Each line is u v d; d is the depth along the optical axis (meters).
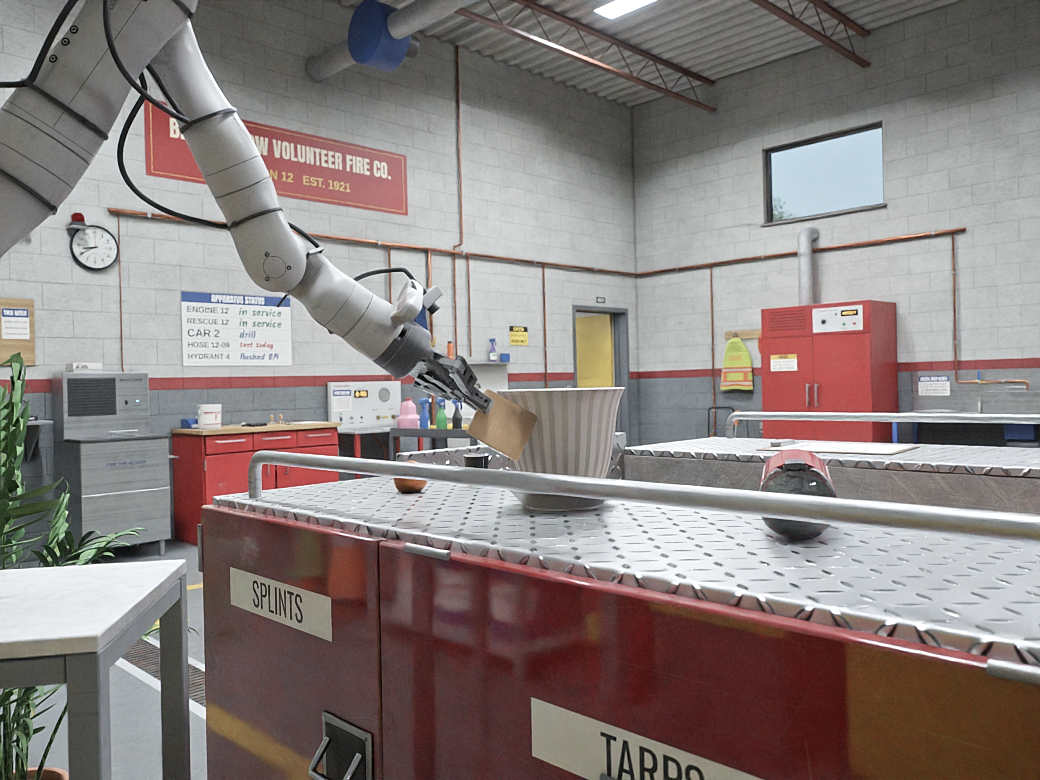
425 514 1.173
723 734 0.692
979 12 8.142
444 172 8.825
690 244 10.532
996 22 8.038
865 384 8.305
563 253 10.138
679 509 1.162
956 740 0.564
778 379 8.970
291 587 1.196
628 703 0.763
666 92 9.540
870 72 8.895
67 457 5.888
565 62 9.593
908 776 0.587
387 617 1.029
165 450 6.098
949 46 8.338
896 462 1.738
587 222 10.467
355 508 1.249
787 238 9.598
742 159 9.991
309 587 1.161
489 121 9.301
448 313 8.831
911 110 8.604
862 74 8.955
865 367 8.302
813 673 0.636
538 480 0.919
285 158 7.504
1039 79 7.792
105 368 6.399
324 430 7.075
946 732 0.569
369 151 8.148
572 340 10.228
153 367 6.653
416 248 8.485
